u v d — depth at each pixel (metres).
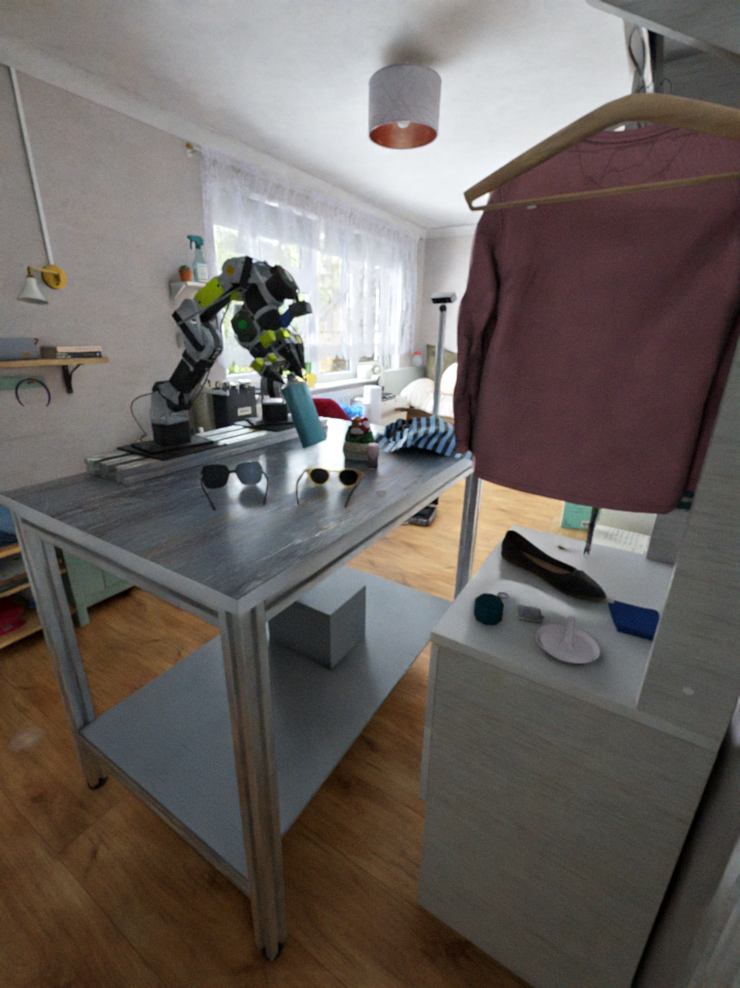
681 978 0.553
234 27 1.611
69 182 1.982
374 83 1.793
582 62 1.786
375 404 3.519
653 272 0.642
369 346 4.125
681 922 0.656
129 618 2.051
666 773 0.643
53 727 1.490
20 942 0.972
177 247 2.464
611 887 0.748
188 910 1.029
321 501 0.979
